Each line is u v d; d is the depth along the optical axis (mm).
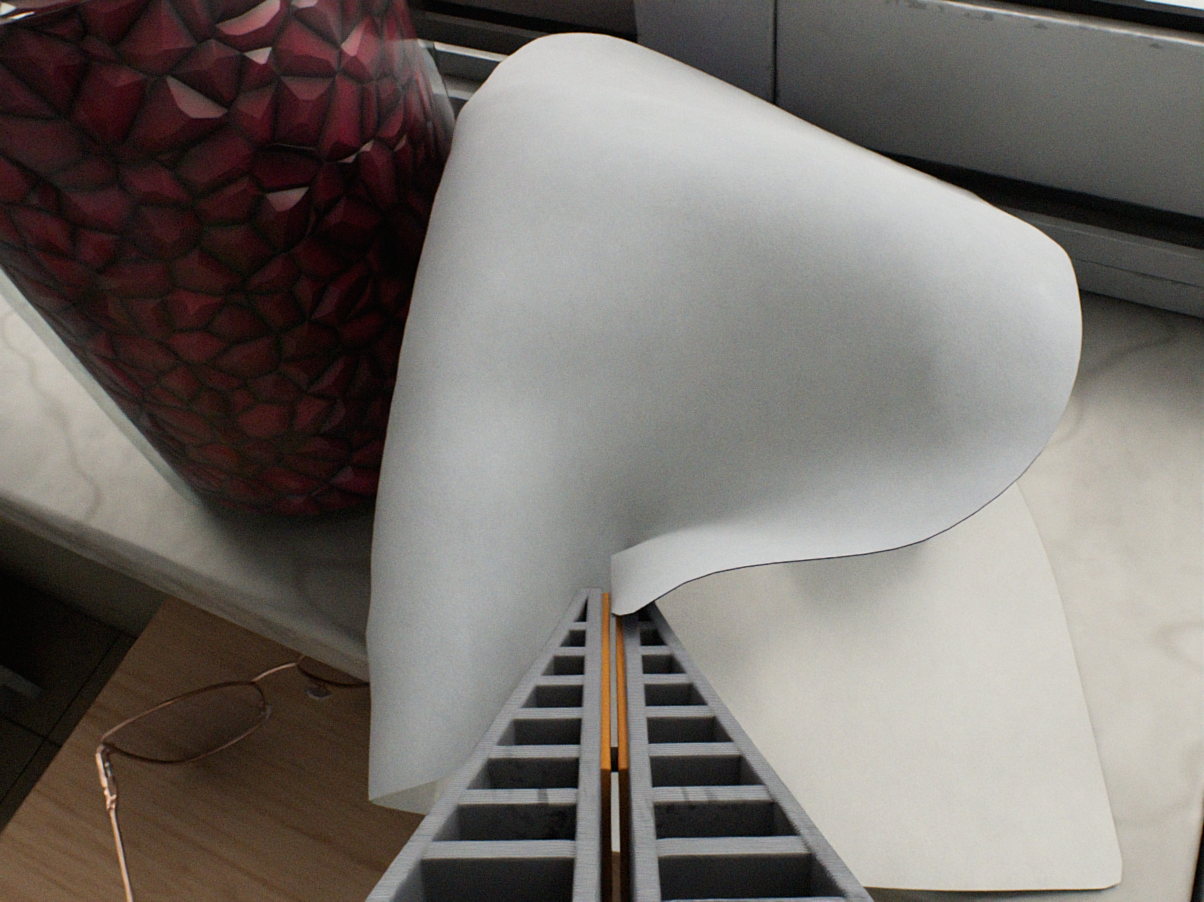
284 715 407
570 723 120
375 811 382
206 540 277
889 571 237
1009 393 164
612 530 193
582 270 160
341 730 401
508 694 161
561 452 172
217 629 431
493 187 169
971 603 238
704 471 188
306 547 272
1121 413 265
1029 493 256
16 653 1350
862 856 203
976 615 236
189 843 383
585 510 185
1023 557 245
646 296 165
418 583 153
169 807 392
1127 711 224
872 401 173
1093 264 278
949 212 177
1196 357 272
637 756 110
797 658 215
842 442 177
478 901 94
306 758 396
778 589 216
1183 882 205
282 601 264
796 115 294
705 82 251
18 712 1303
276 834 382
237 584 269
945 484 163
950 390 166
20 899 379
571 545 183
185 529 280
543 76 208
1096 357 275
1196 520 247
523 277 159
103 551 288
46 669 1332
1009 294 169
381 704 154
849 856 202
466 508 156
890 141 287
